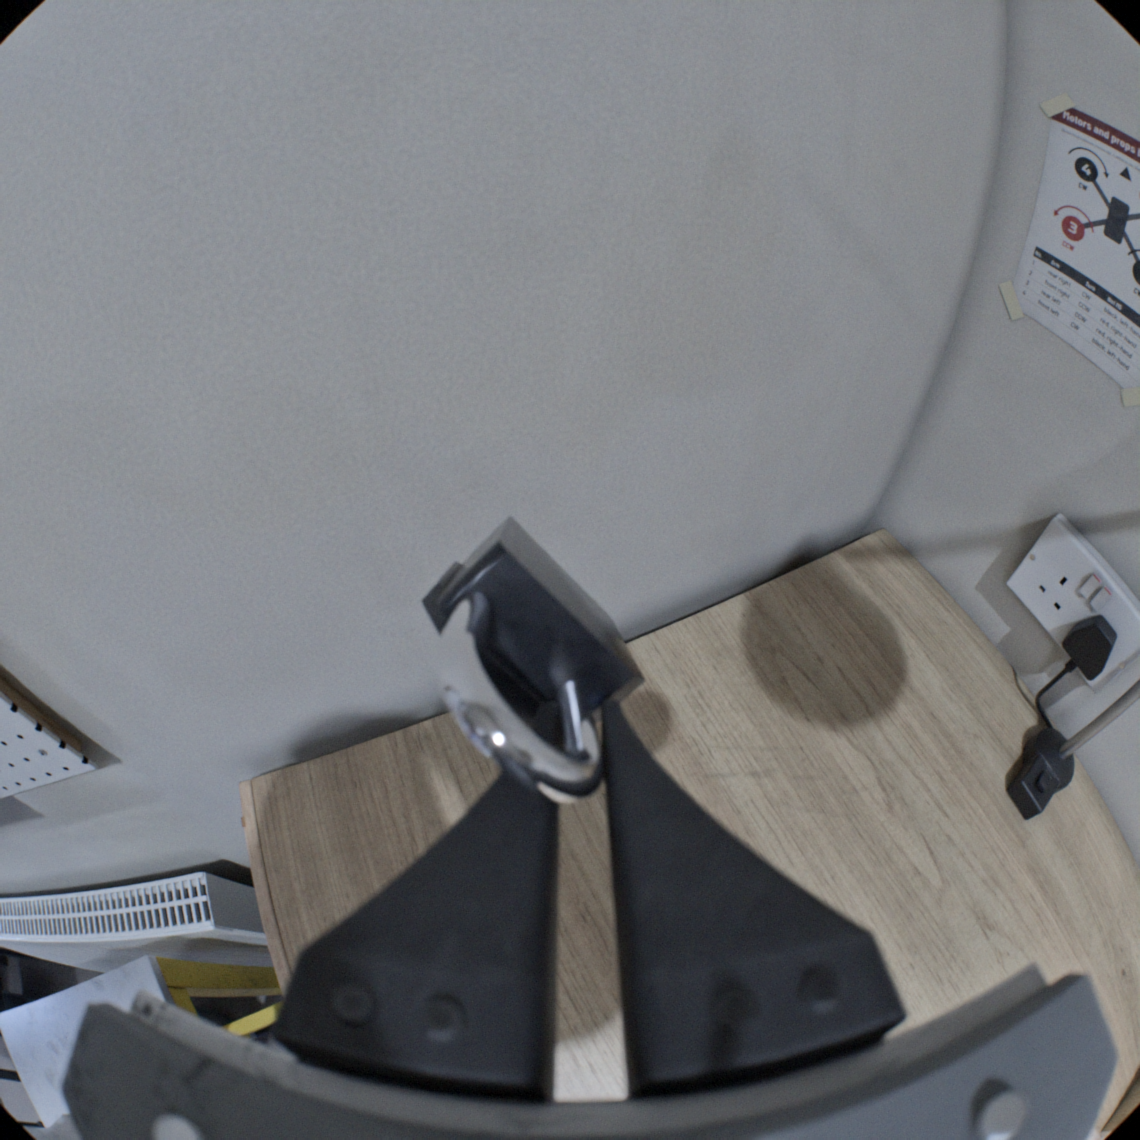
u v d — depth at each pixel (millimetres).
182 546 195
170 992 258
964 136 177
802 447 357
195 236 113
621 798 69
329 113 105
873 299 271
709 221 195
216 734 296
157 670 233
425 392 206
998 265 255
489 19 96
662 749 344
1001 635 378
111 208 85
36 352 99
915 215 225
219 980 347
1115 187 108
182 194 99
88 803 274
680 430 290
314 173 119
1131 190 95
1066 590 278
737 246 210
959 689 359
